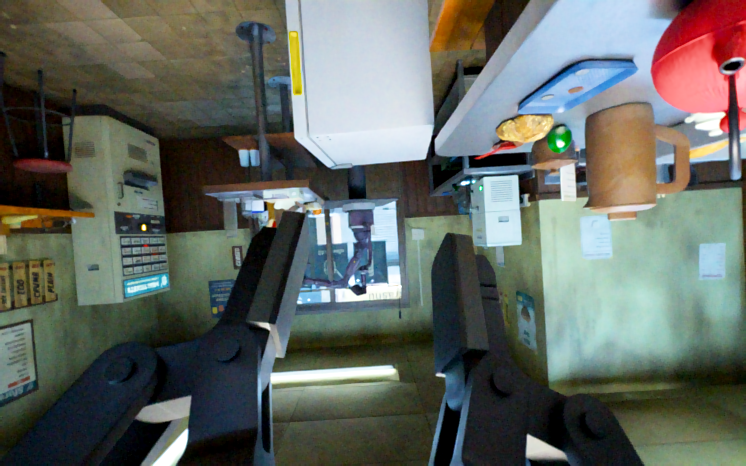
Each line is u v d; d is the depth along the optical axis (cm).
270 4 165.3
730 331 231.3
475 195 260.1
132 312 328.4
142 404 6.3
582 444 6.5
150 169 311.2
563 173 95.3
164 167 362.7
